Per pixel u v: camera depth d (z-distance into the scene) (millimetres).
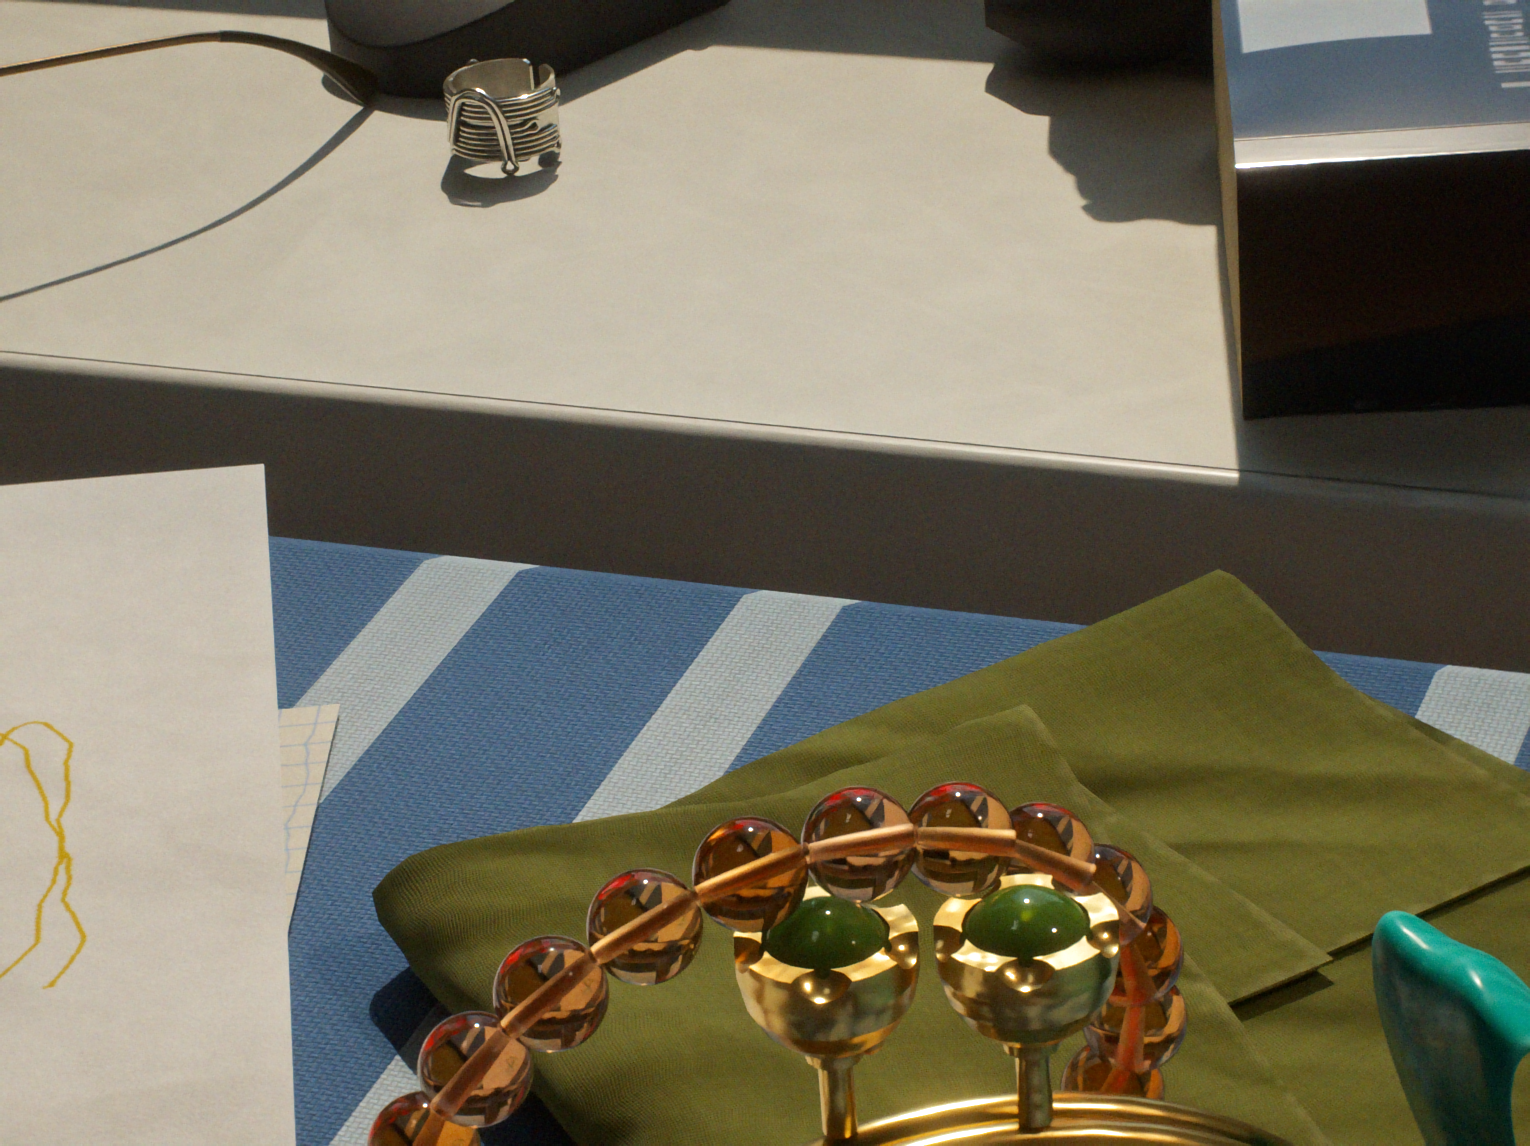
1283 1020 480
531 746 547
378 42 822
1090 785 524
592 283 742
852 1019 308
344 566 593
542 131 785
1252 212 663
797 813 508
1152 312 715
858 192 768
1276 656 543
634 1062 460
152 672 569
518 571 588
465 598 583
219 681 566
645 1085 457
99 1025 494
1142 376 695
